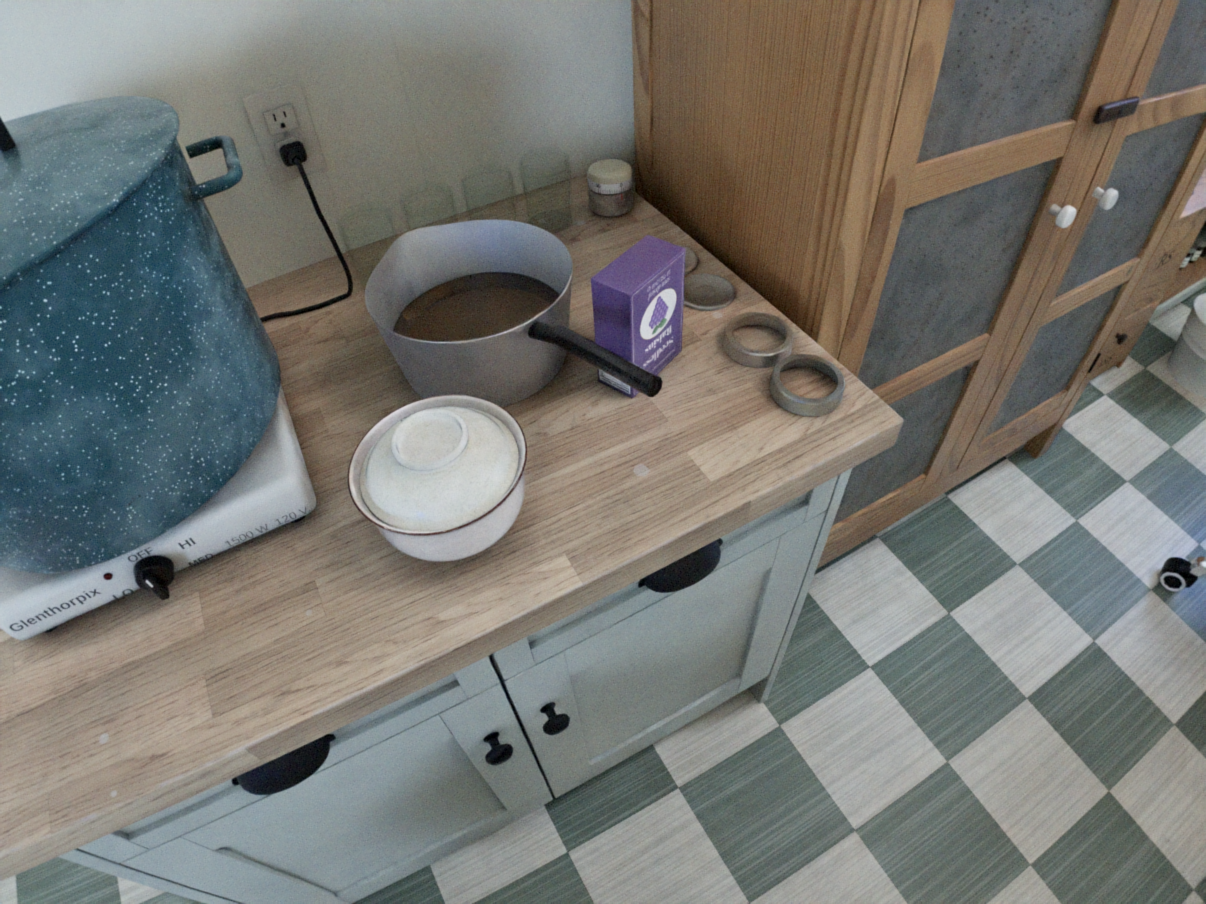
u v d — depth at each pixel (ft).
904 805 3.861
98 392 1.387
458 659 1.800
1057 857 3.567
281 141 2.537
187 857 2.097
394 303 2.409
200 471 1.703
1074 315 3.961
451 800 2.927
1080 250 3.412
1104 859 3.521
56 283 1.217
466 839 3.339
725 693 3.759
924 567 4.916
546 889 3.682
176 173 1.498
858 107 1.982
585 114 3.140
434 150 2.907
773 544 2.667
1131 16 2.259
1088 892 3.417
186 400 1.598
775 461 2.104
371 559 1.940
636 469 2.110
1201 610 4.494
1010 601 4.686
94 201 1.240
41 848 1.449
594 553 1.921
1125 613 4.543
